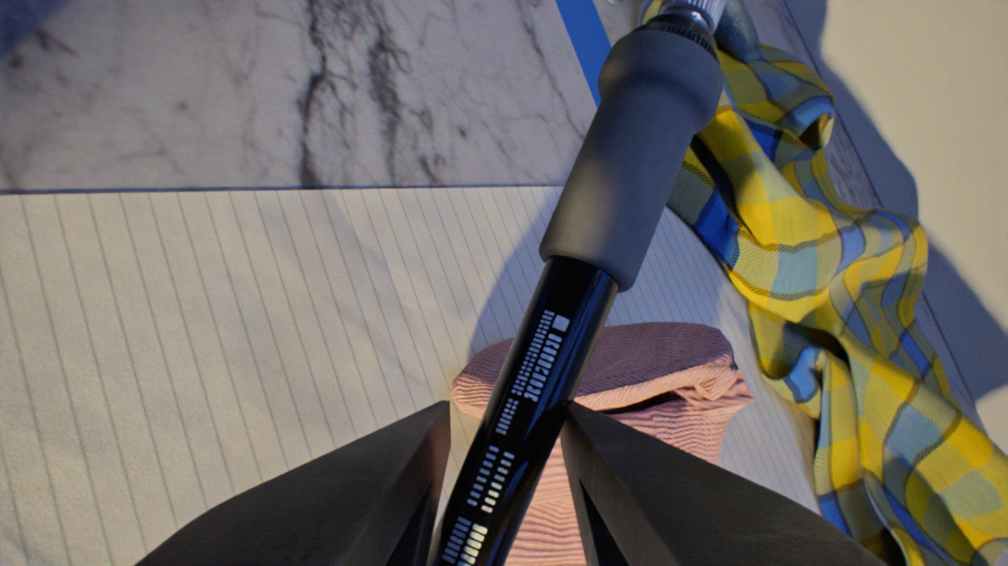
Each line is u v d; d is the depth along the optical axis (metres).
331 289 0.240
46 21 0.213
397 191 0.276
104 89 0.217
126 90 0.221
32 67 0.205
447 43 0.331
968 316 0.590
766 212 0.391
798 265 0.397
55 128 0.203
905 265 0.514
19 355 0.176
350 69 0.286
